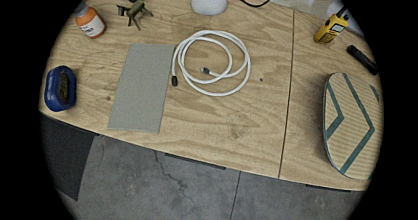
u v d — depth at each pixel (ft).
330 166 1.205
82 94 1.271
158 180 3.852
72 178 3.711
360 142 1.083
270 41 1.465
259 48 1.440
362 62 1.430
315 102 1.334
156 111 1.252
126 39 1.415
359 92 1.188
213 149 1.207
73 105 1.244
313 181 1.173
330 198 3.865
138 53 1.369
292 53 1.457
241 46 1.393
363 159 1.053
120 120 1.220
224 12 1.530
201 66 1.371
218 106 1.290
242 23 1.504
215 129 1.244
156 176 3.873
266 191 3.883
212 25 1.482
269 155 1.212
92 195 3.664
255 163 1.194
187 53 1.397
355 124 1.109
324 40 1.423
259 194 3.860
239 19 1.515
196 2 1.419
